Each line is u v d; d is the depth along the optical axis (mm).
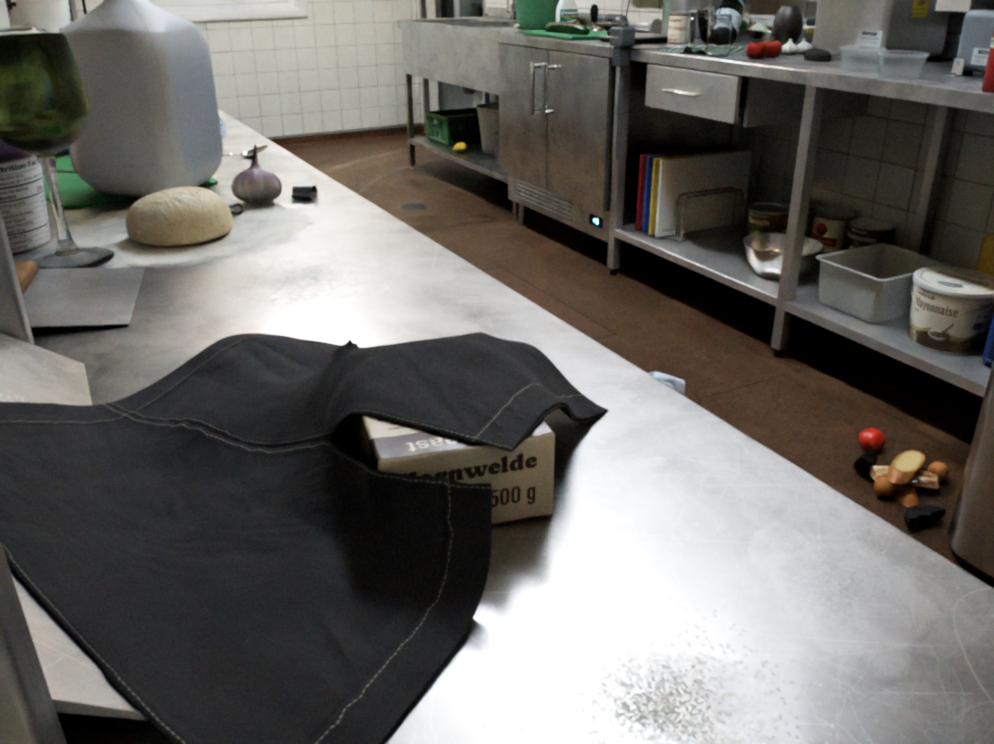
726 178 3367
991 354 2219
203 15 5632
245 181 1004
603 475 472
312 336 654
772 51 2726
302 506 432
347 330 665
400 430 418
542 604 376
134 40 958
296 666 339
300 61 6055
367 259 828
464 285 758
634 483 464
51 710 275
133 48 959
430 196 4813
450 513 383
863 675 335
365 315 694
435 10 6271
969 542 1756
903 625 361
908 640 352
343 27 6105
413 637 353
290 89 6096
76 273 776
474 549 377
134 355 625
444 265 810
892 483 2019
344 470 430
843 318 2559
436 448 403
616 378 583
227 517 433
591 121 3391
